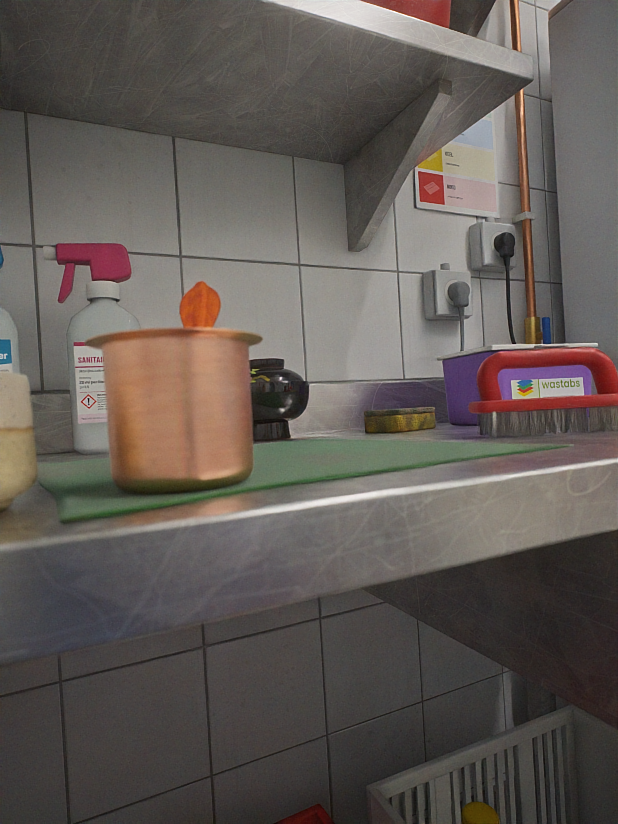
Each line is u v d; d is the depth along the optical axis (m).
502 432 0.501
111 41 0.593
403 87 0.711
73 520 0.196
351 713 0.915
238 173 0.848
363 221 0.878
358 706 0.921
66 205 0.739
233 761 0.825
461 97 0.742
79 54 0.611
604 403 0.491
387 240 0.967
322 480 0.272
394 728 0.952
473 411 0.522
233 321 0.839
